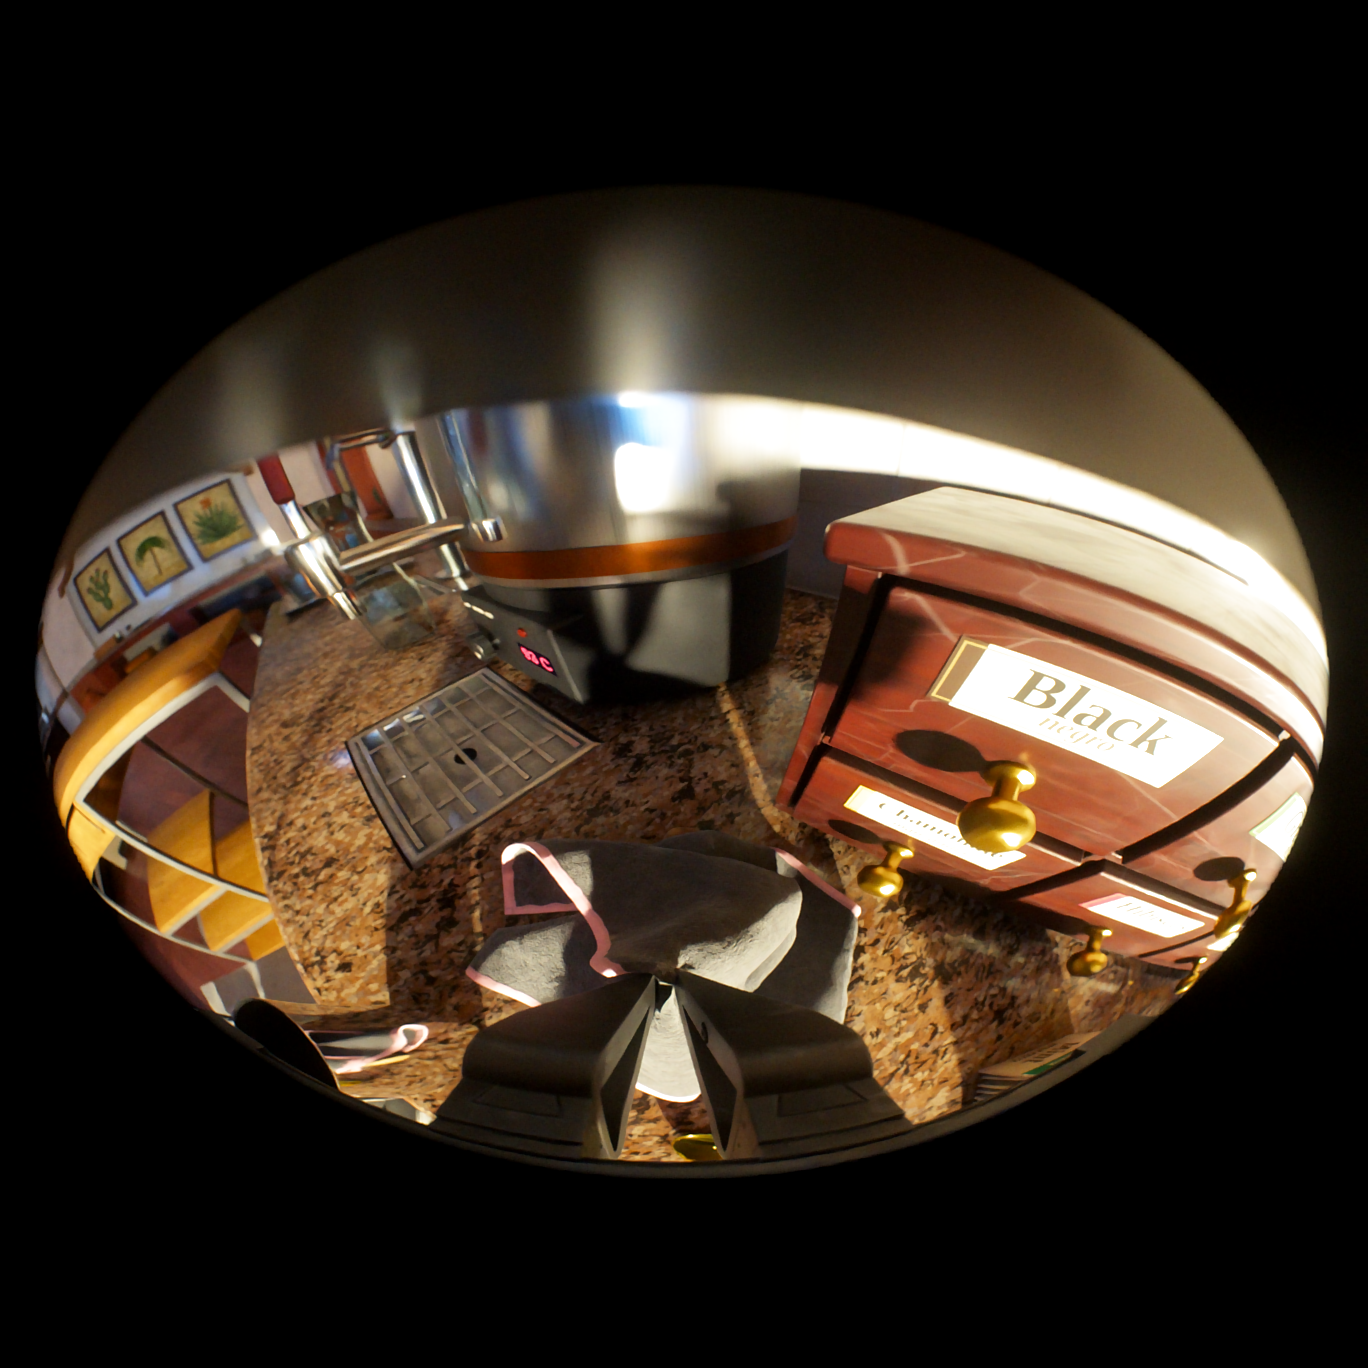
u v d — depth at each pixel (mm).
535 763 287
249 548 2752
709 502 181
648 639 248
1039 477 217
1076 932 97
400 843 198
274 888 153
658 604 227
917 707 98
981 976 108
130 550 1414
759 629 291
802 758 162
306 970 108
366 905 157
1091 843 77
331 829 203
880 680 100
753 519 203
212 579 2537
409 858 189
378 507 1951
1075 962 76
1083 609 53
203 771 1230
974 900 147
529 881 177
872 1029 98
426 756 266
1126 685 53
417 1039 67
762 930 112
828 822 176
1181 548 157
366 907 156
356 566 161
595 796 233
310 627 548
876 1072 74
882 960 130
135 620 1819
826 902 159
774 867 178
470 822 215
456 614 502
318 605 662
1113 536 98
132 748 400
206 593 2310
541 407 126
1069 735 69
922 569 72
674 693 295
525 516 175
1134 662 50
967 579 67
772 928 116
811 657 350
